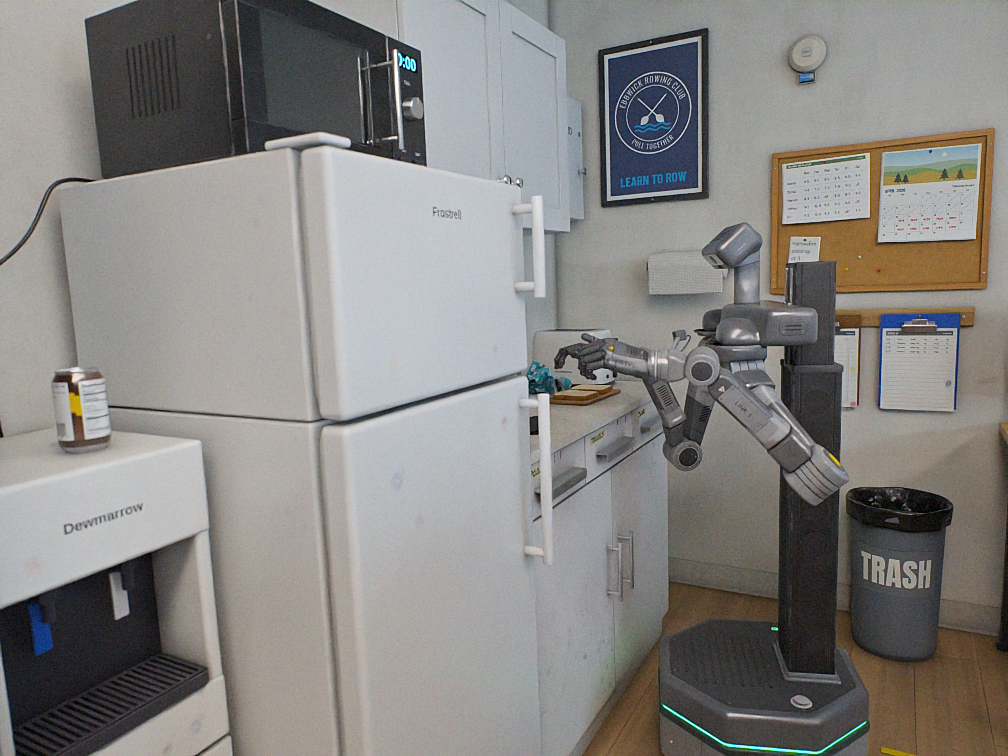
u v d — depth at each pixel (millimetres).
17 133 1191
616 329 2958
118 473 947
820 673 1779
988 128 2267
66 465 927
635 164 2819
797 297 1681
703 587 2917
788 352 1757
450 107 1787
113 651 1072
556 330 2474
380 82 1296
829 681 1767
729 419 2785
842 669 1829
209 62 1054
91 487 916
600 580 1945
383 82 1304
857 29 2402
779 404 1468
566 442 1683
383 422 1034
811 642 1772
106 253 1162
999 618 2432
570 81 2909
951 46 2285
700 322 2788
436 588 1166
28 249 1211
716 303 2748
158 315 1120
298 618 1059
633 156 2818
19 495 841
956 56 2282
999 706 2057
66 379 976
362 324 985
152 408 1161
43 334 1237
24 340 1210
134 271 1133
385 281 1026
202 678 1067
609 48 2797
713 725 1703
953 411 2418
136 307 1143
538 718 1522
